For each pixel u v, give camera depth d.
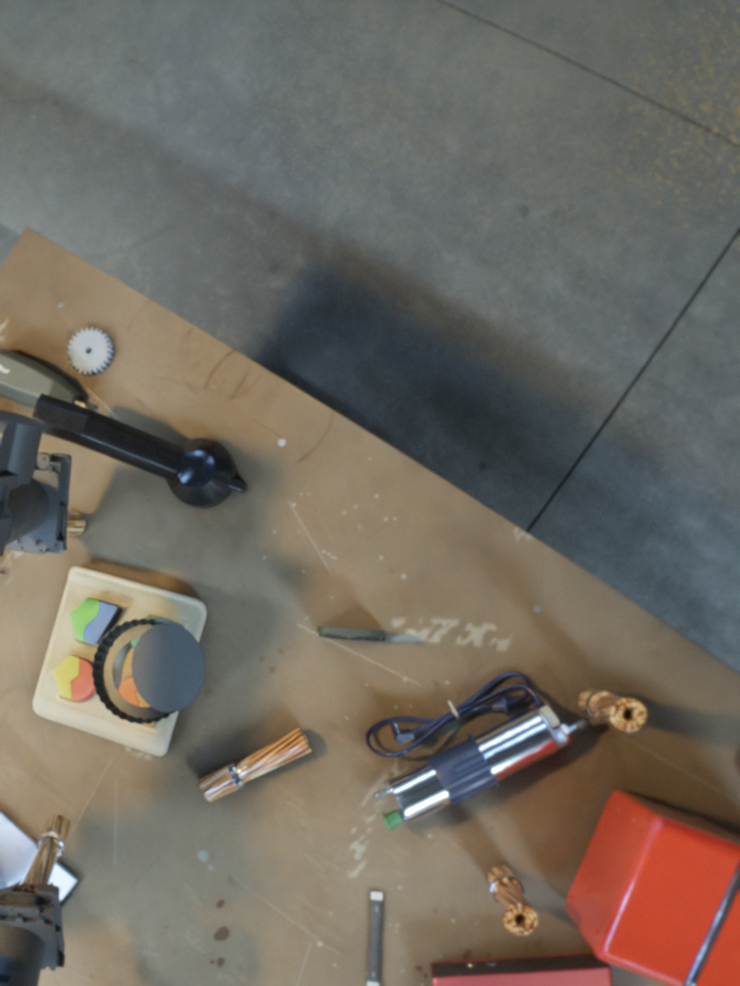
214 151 1.714
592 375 1.503
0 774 1.018
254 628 0.917
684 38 1.425
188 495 0.904
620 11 1.458
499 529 0.835
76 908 0.991
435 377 1.592
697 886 0.661
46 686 0.977
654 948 0.671
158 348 0.943
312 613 0.897
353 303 1.636
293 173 1.665
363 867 0.886
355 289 1.634
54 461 0.806
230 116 1.701
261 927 0.922
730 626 1.441
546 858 0.828
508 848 0.839
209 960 0.942
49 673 0.977
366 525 0.877
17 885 0.828
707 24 1.411
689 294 1.445
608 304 1.490
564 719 0.820
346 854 0.891
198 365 0.929
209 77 1.713
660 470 1.471
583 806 0.816
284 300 1.678
